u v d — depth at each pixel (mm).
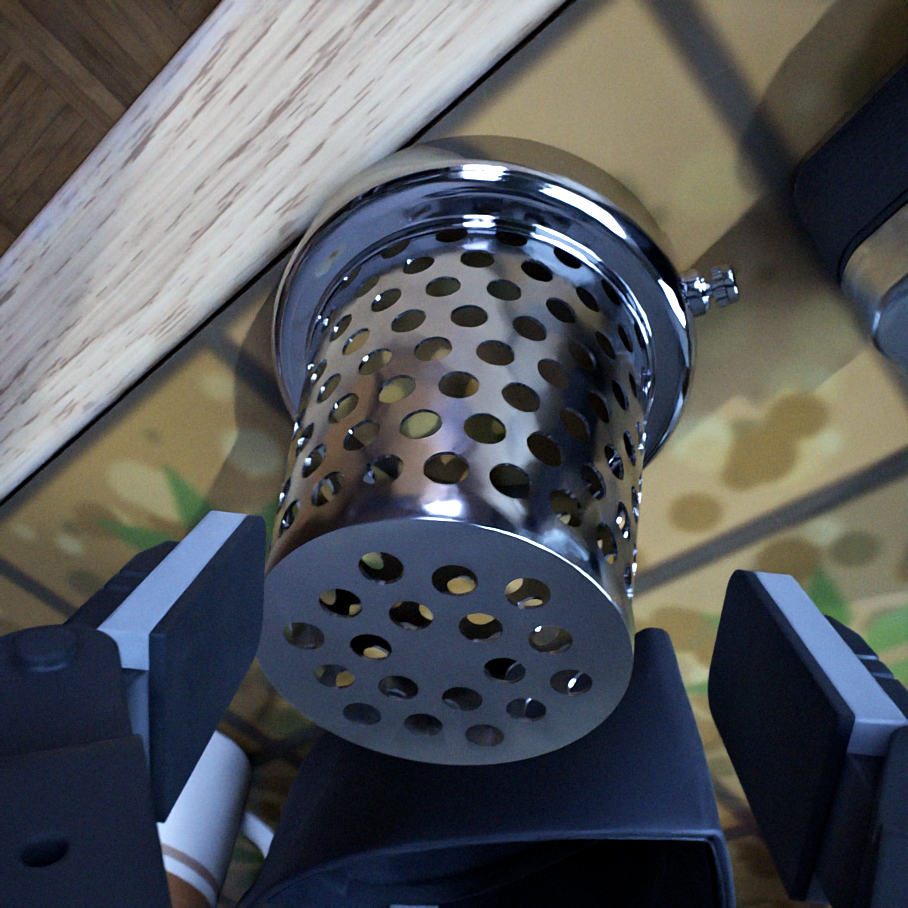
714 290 218
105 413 288
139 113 220
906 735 75
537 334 247
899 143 172
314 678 165
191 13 817
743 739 104
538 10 195
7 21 840
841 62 194
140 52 845
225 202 231
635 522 172
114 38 839
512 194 197
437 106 211
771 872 423
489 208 199
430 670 159
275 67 208
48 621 360
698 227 222
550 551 137
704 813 211
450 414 154
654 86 202
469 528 135
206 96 214
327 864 237
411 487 141
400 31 200
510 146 206
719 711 114
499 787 235
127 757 55
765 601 102
